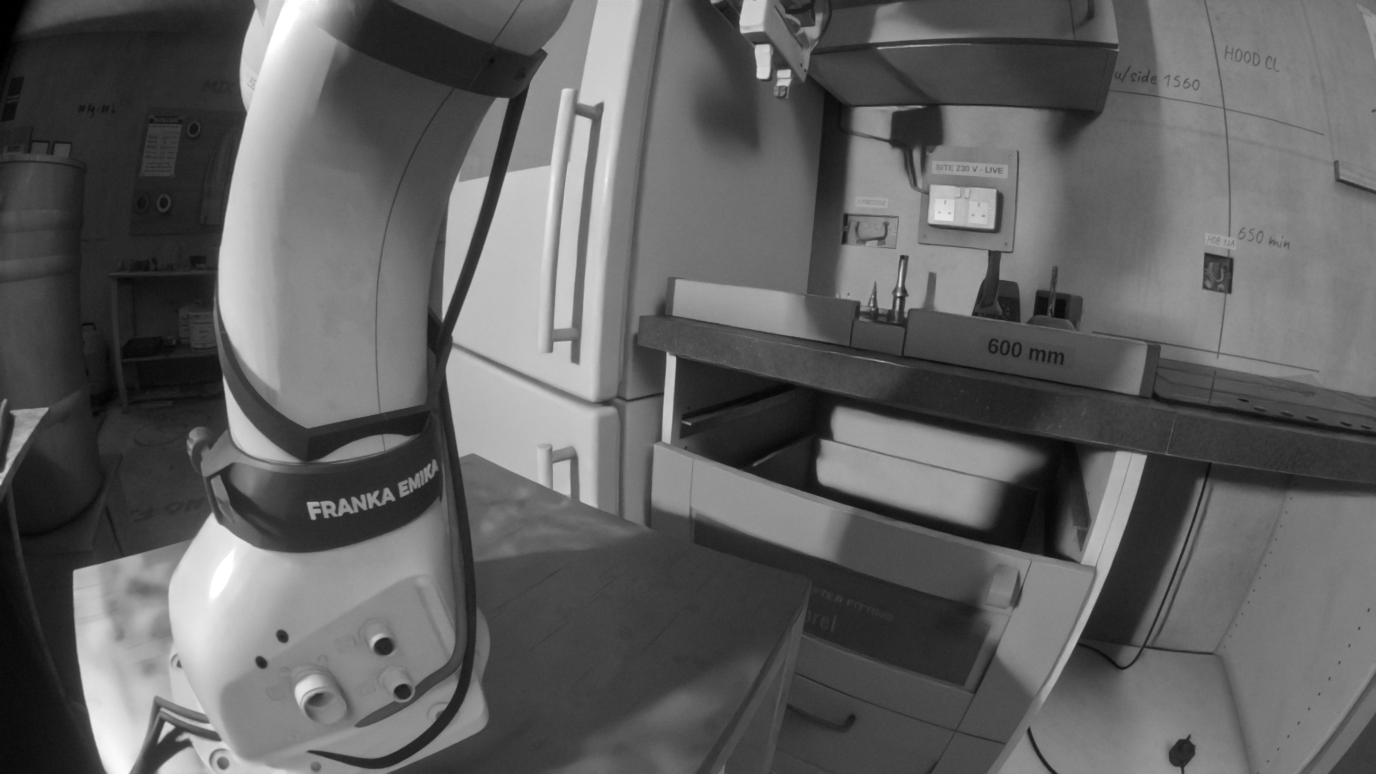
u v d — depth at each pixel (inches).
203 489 39.35
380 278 6.01
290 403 5.02
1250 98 22.86
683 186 28.15
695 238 29.82
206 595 3.43
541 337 23.16
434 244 7.50
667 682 8.75
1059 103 31.81
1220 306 26.66
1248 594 22.43
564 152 22.29
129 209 46.62
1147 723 18.83
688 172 28.31
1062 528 23.25
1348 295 18.51
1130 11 28.04
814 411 44.50
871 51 30.62
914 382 17.73
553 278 23.06
